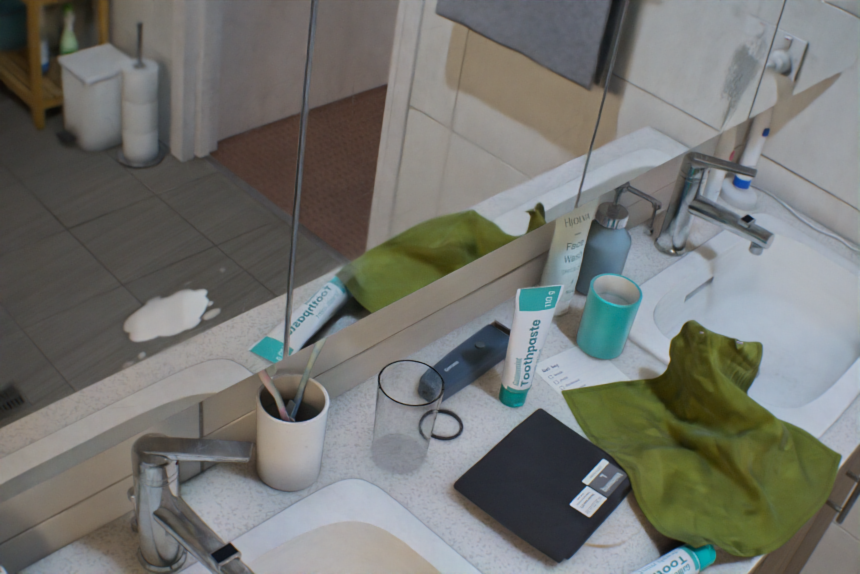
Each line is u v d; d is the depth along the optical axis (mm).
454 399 1211
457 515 1070
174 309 681
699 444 1166
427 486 1097
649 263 1495
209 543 864
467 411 1198
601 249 1355
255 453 1098
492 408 1208
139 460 864
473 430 1174
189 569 953
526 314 1136
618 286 1309
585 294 1402
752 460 1137
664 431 1213
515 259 1337
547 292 1132
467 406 1205
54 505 918
